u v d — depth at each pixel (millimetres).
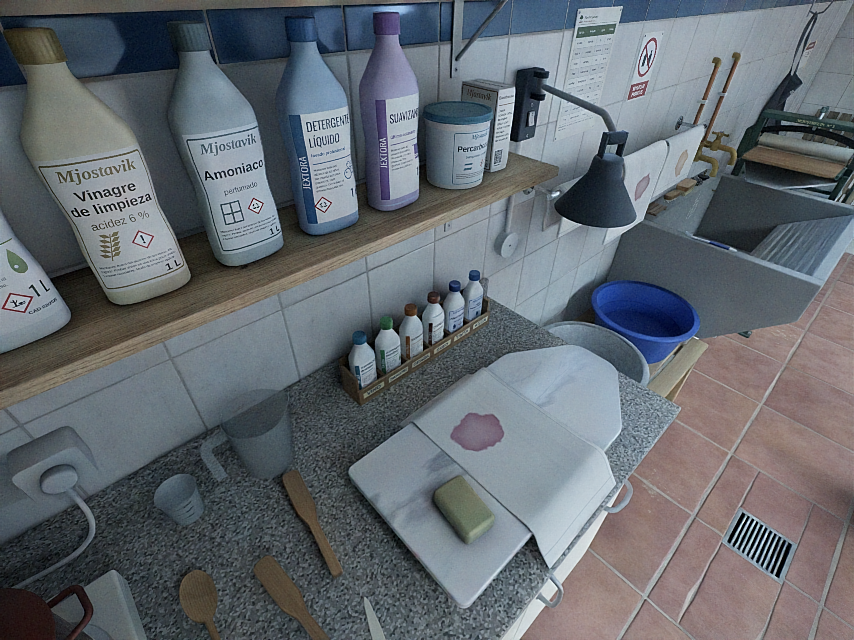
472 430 843
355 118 736
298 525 751
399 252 970
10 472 588
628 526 1656
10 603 473
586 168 1384
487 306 1155
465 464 785
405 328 984
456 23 779
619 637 1379
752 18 1744
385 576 689
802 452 1924
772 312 1573
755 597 1470
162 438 775
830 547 1603
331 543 728
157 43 511
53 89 378
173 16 509
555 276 1618
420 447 814
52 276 549
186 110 451
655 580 1511
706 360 2381
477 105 771
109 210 440
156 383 716
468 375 1029
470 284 1096
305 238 633
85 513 670
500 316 1219
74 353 438
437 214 702
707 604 1453
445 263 1108
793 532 1645
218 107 466
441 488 712
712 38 1572
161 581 680
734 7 1575
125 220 454
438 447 814
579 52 1070
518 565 704
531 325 1189
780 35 2092
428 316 1022
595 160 770
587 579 1509
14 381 407
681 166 1674
